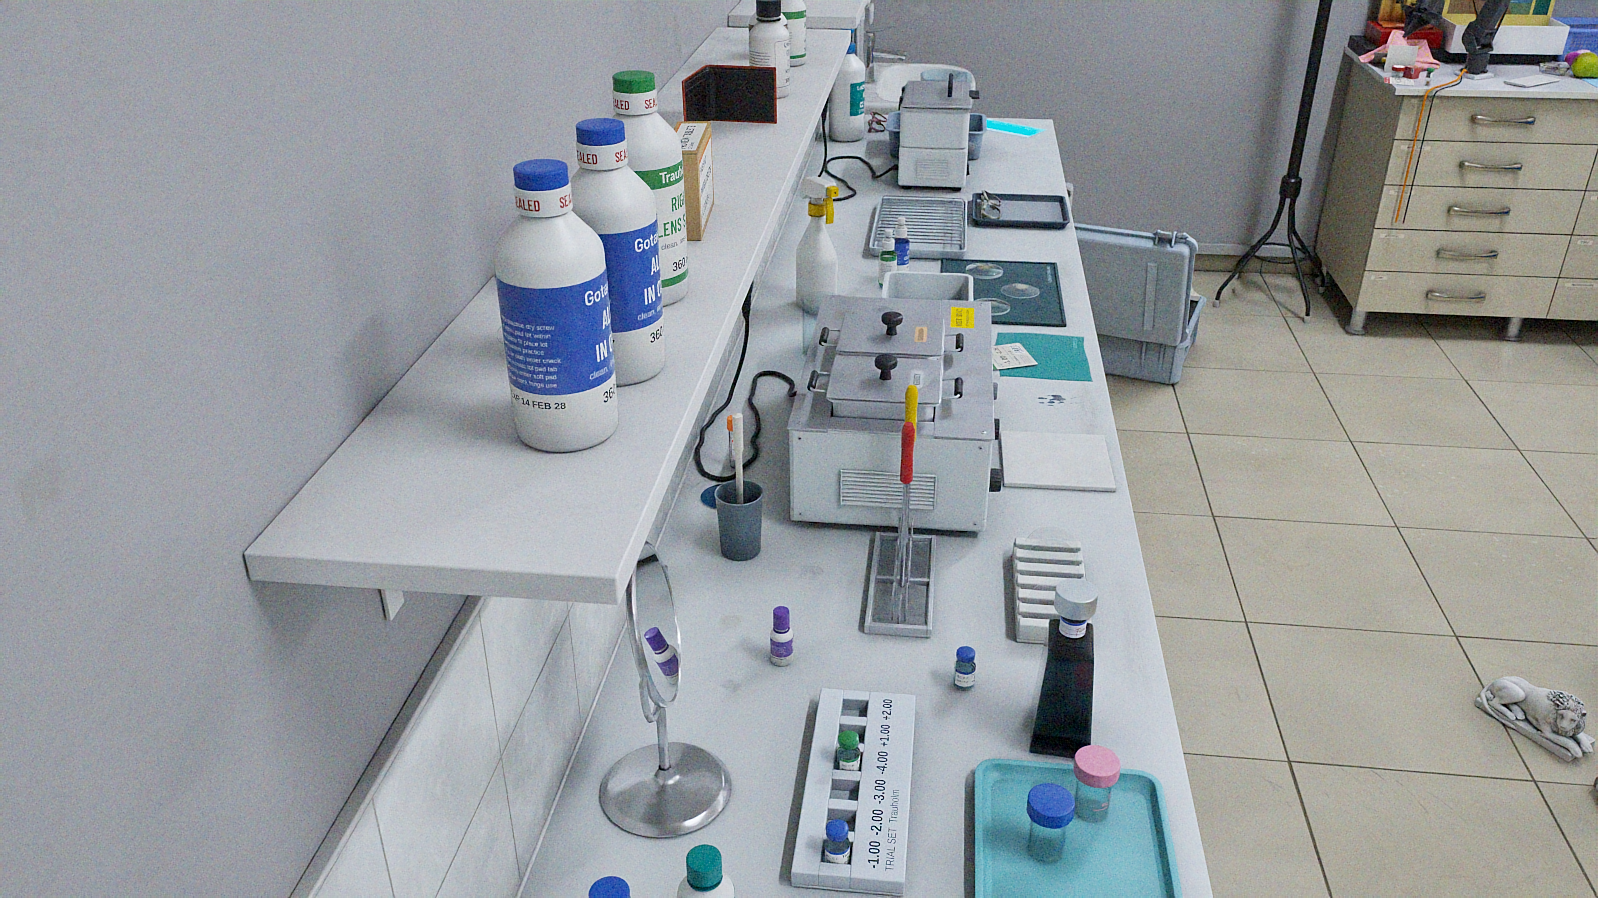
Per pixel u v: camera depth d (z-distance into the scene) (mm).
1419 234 4091
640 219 784
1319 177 4630
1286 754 2535
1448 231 4077
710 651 1418
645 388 828
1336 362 4125
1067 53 4524
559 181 693
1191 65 4495
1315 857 2300
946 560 1575
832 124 3214
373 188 791
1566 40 4115
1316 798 2427
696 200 1055
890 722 1285
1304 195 4668
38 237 503
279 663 708
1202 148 4629
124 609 569
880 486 1587
